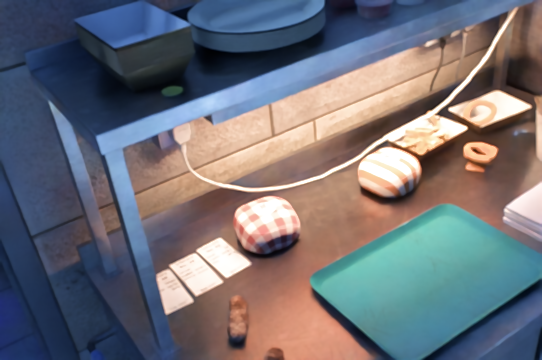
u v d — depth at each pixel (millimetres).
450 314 1054
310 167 1470
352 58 981
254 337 1056
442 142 1442
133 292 1177
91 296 1335
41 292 1255
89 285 1320
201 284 1176
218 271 1204
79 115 845
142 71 861
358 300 1101
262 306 1115
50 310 1286
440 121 1539
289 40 938
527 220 1192
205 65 947
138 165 1261
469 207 1296
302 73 937
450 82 1648
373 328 1044
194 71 932
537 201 1224
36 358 2261
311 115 1469
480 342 1003
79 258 1276
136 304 1150
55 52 1005
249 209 1249
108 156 827
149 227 1280
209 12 1040
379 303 1090
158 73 883
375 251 1203
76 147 1069
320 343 1032
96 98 885
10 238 1166
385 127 1559
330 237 1257
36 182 1153
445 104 1509
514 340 1026
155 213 1279
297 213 1334
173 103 848
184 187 1349
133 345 1090
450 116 1619
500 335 1011
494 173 1388
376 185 1335
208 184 1383
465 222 1249
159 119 832
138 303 1151
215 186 1341
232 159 1391
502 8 1256
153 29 957
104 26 960
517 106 1575
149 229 1282
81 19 944
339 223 1292
